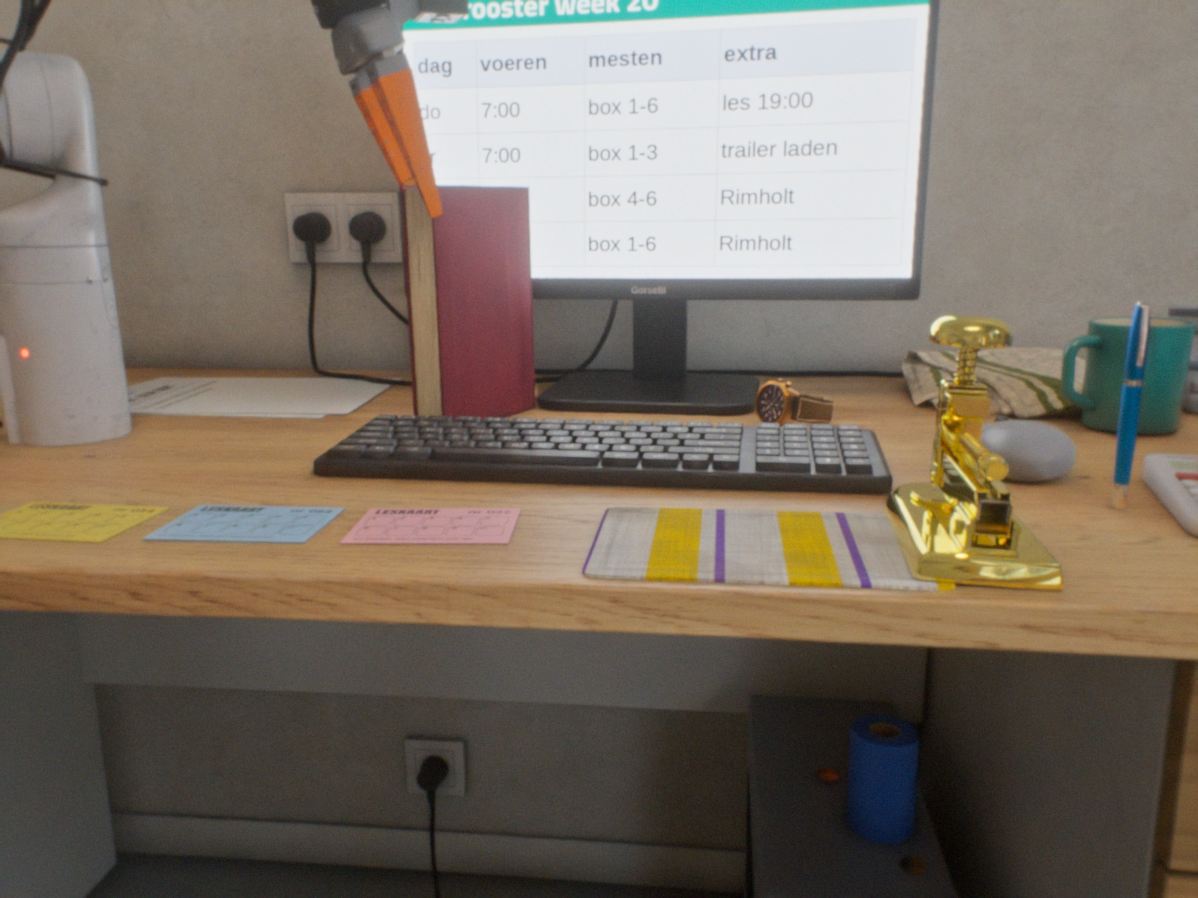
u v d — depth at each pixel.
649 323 1.134
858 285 0.999
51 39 1.260
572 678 1.326
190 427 0.968
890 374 1.201
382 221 1.249
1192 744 0.589
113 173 1.291
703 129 1.002
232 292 1.309
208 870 1.489
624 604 0.550
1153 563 0.577
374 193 1.244
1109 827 0.691
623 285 1.045
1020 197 1.163
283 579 0.573
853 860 0.921
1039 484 0.740
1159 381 0.869
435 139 1.056
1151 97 1.123
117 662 1.406
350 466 0.776
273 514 0.684
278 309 1.307
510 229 0.968
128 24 1.243
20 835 1.304
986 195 1.167
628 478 0.742
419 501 0.714
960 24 1.128
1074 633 0.523
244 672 1.385
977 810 1.030
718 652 1.291
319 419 0.999
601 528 0.641
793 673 1.285
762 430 0.817
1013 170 1.157
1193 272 1.160
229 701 1.457
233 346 1.326
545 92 1.026
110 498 0.731
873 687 1.276
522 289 0.997
